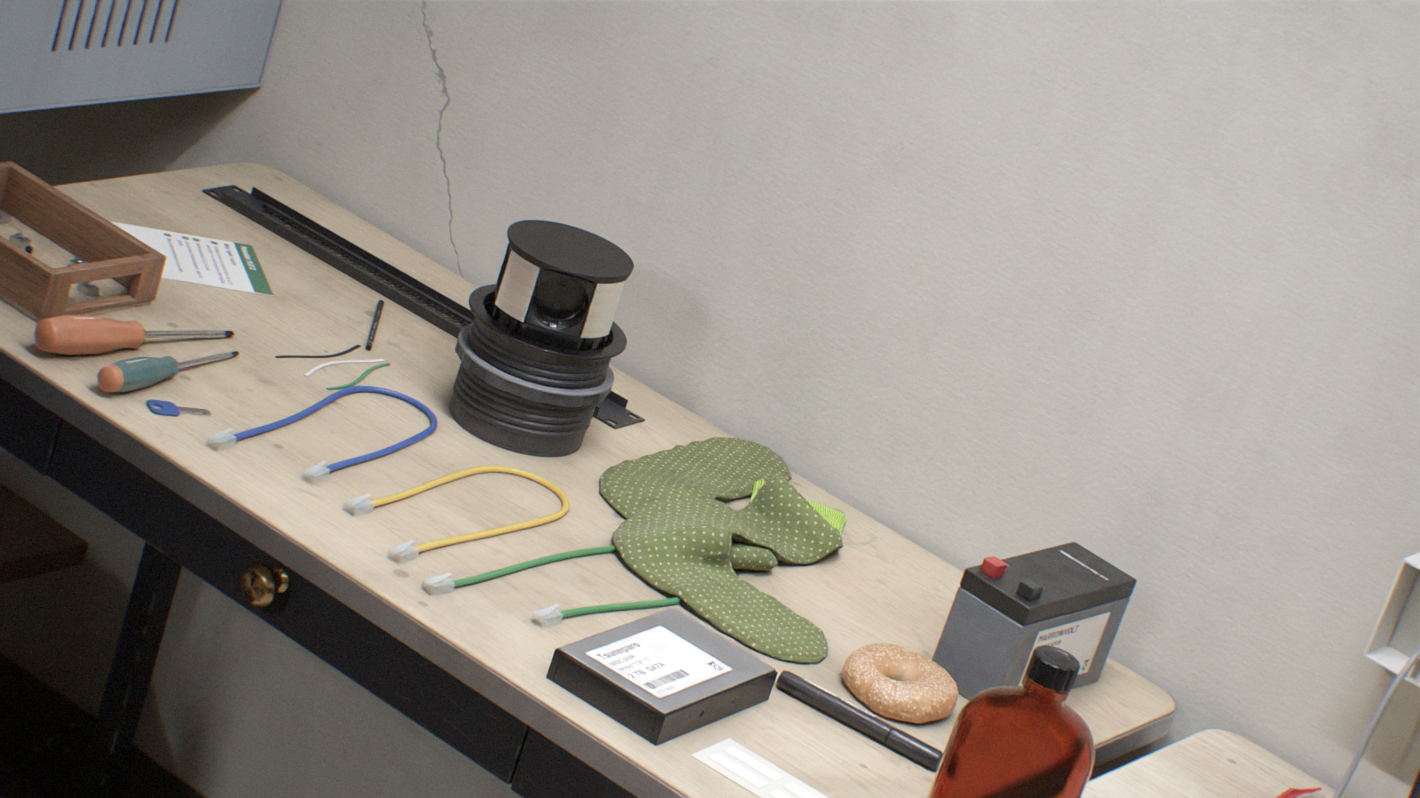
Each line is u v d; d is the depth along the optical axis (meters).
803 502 2.949
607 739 2.553
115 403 2.815
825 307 3.070
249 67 3.376
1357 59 2.756
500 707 2.668
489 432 2.957
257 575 2.749
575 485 2.935
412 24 3.288
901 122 3.000
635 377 3.197
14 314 2.910
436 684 2.701
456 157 3.280
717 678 2.632
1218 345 2.859
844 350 3.065
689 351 3.159
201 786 3.579
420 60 3.288
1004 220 2.956
